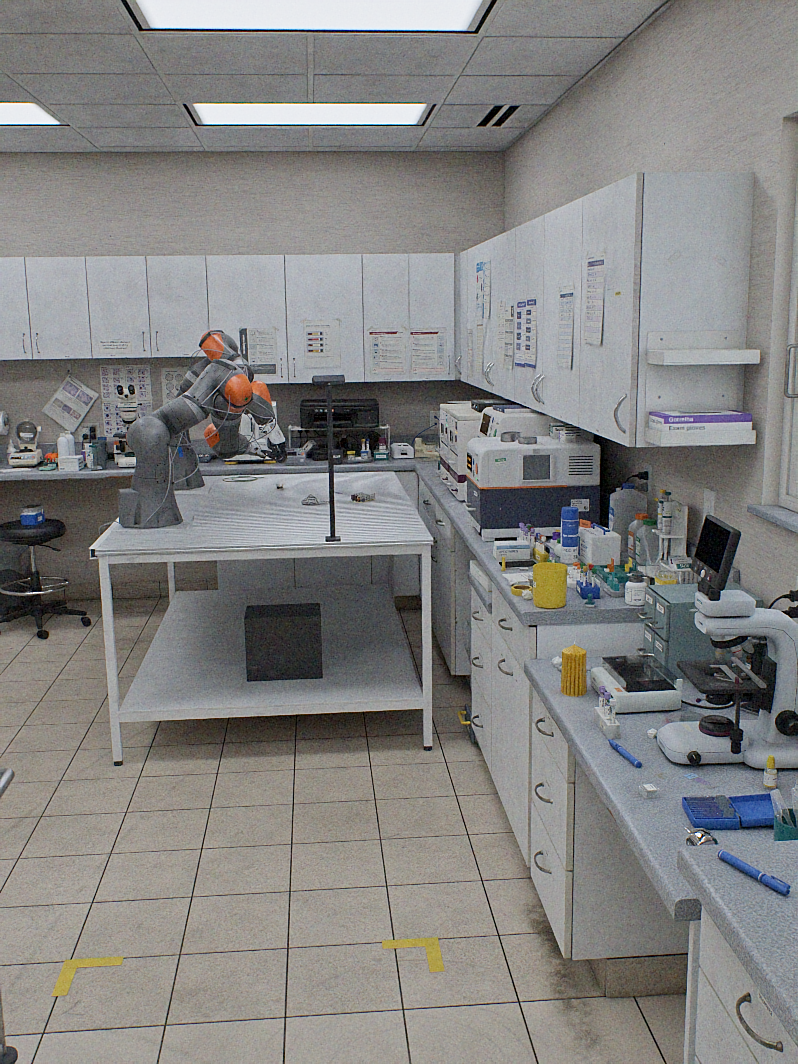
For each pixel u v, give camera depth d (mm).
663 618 2781
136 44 3817
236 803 3842
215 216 6329
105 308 6067
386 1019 2644
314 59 4075
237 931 3035
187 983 2800
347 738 4424
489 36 3792
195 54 3970
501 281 4848
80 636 5922
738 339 2920
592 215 3265
